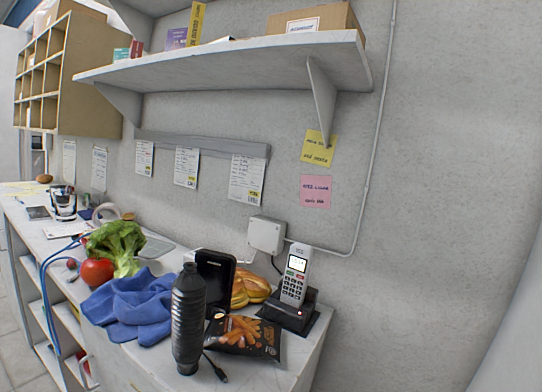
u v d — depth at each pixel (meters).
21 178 1.869
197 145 0.674
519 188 0.364
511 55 0.344
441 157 0.424
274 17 0.382
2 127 1.618
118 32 0.764
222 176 0.668
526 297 0.336
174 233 0.789
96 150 1.002
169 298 0.431
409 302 0.473
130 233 0.536
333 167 0.524
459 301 0.427
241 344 0.364
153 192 0.821
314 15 0.344
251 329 0.396
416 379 0.474
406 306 0.477
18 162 1.794
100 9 0.938
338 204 0.527
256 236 0.587
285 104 0.560
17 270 0.881
